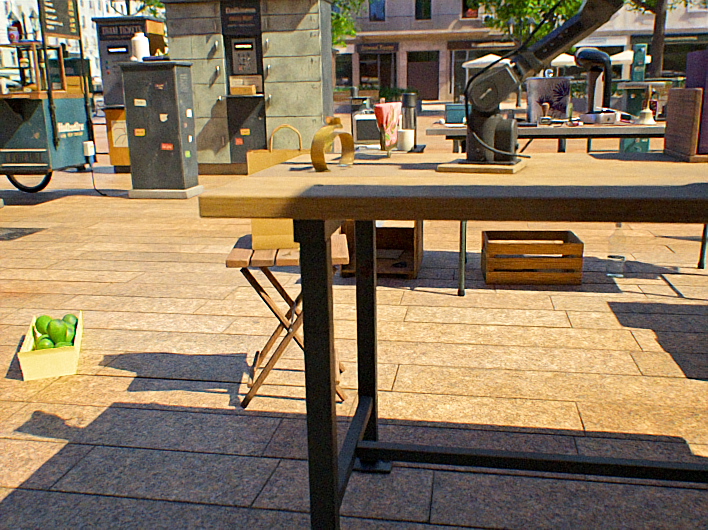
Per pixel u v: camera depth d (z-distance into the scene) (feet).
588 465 4.399
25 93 18.139
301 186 3.531
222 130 24.759
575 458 4.449
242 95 23.899
